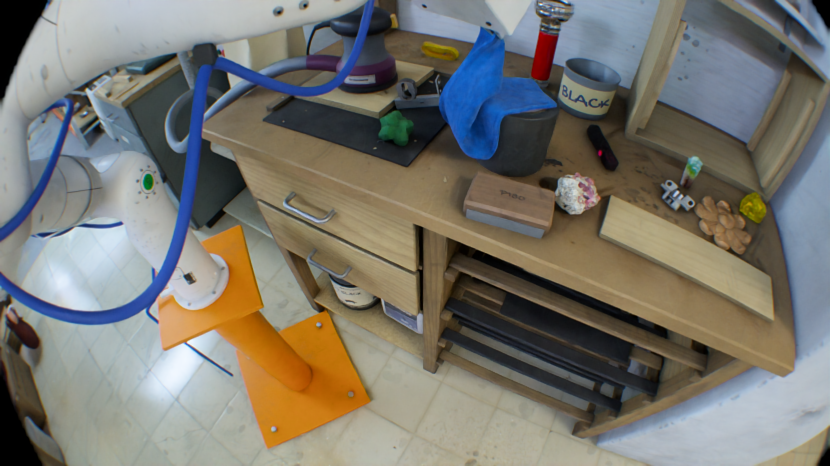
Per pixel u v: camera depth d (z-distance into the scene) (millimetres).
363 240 625
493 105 423
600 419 827
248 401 1029
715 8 478
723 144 578
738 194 500
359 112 587
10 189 81
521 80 468
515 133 435
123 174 341
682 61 612
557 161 522
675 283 382
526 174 493
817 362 277
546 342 686
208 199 1412
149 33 122
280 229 794
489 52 415
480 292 761
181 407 982
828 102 297
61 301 1174
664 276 389
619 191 485
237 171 1515
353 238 638
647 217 441
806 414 344
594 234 431
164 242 440
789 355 301
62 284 1239
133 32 118
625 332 519
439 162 512
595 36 686
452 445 976
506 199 427
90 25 99
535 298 562
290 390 1055
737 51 511
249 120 594
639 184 498
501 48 410
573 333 689
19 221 94
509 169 484
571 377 1111
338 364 1124
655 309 362
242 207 1469
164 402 982
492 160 485
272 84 195
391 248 596
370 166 504
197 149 154
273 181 634
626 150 554
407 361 1152
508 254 423
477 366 988
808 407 332
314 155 521
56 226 245
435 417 1033
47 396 833
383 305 1080
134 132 980
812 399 316
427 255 592
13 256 111
